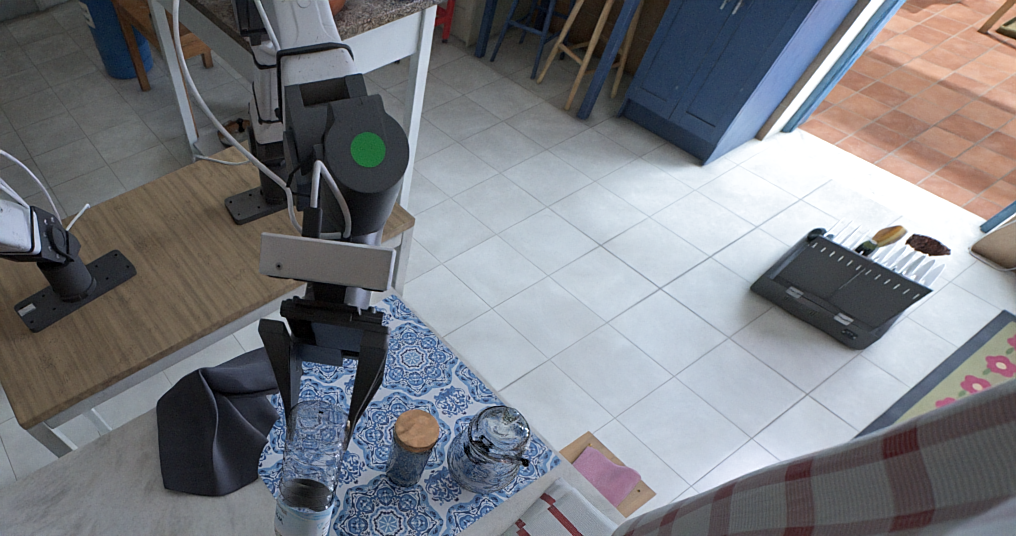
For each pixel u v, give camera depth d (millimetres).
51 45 3019
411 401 651
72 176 2385
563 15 2545
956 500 140
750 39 1871
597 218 2091
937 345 1717
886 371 1676
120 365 679
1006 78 2441
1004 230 1826
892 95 2415
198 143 2245
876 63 2551
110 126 2575
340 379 673
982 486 135
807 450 1552
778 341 1753
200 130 2523
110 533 583
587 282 1923
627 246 2006
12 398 661
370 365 349
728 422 1610
